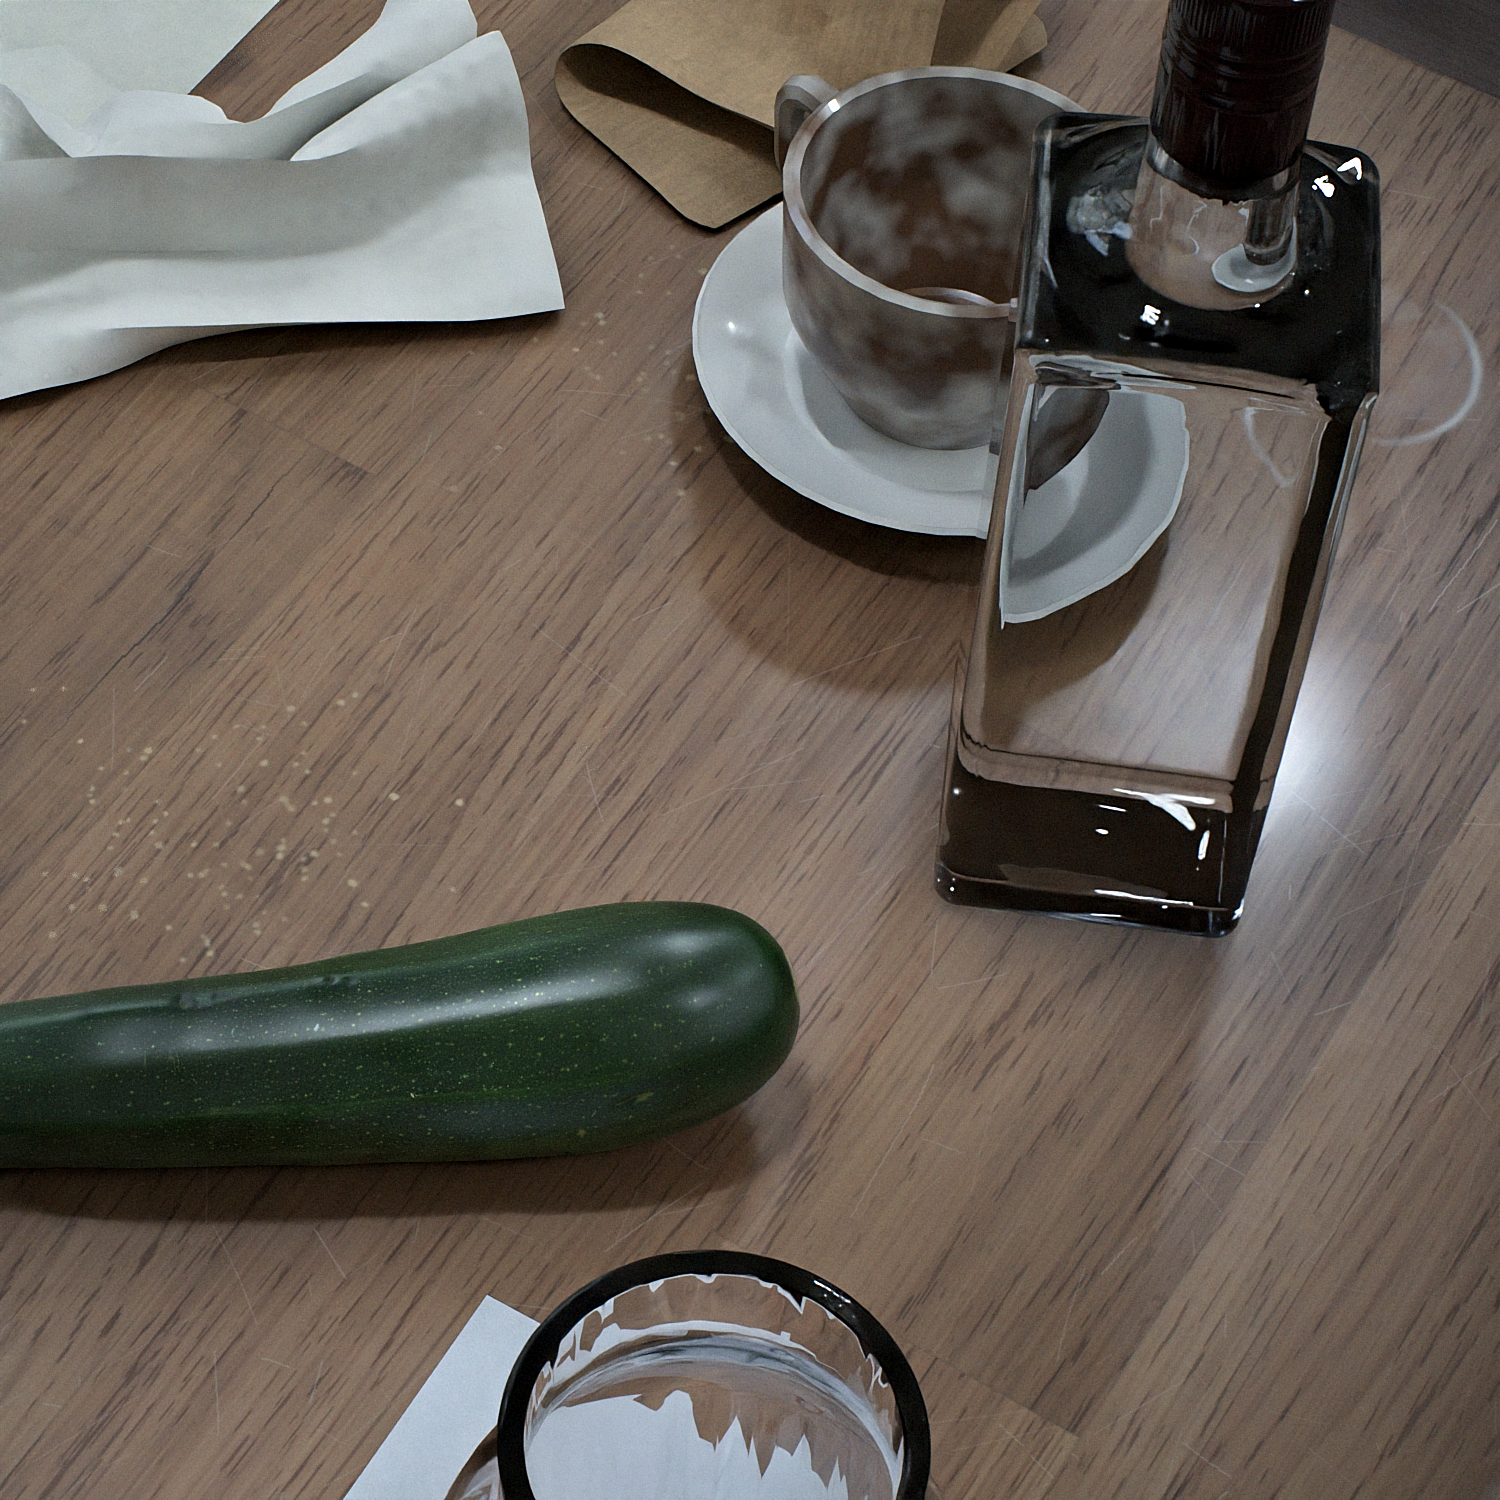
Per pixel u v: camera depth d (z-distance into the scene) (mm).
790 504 925
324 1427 778
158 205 955
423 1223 806
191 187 948
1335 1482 767
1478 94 1013
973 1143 817
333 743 883
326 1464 773
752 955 788
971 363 879
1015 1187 810
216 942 850
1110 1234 803
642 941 785
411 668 896
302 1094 782
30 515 925
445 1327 791
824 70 1002
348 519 923
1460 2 1473
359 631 902
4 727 886
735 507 925
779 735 883
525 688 892
